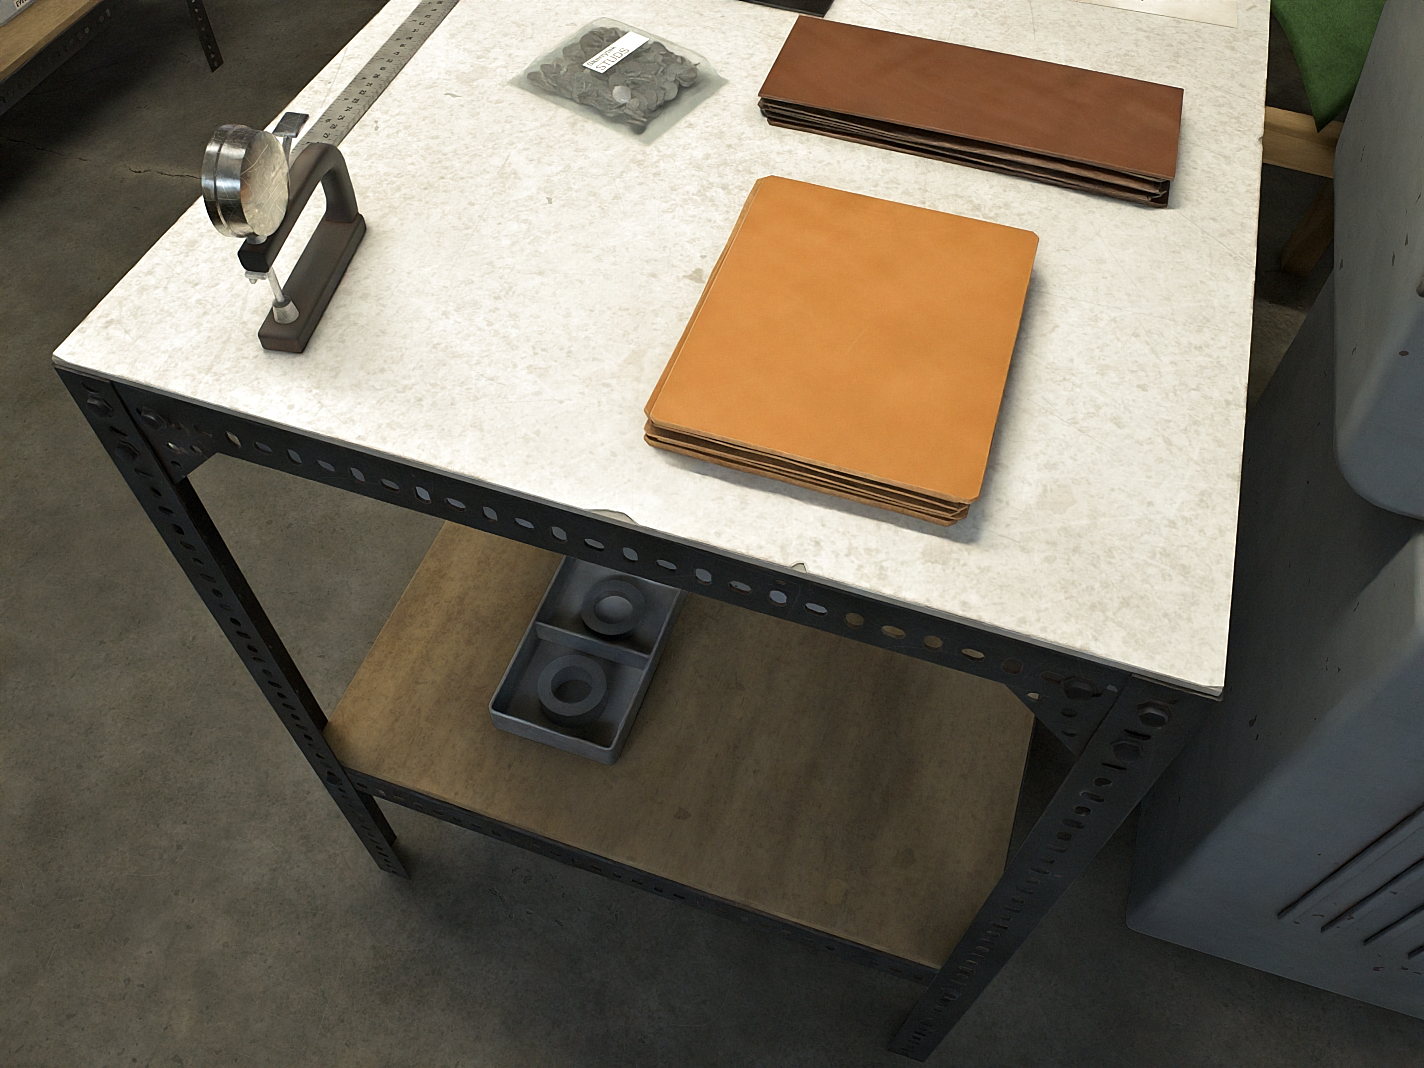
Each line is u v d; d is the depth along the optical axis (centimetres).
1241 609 106.8
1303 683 85.1
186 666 139.6
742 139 72.0
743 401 55.1
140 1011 115.5
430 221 67.0
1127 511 54.8
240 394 58.7
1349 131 83.1
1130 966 119.4
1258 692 95.0
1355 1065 113.4
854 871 95.0
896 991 117.9
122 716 135.5
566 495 55.0
